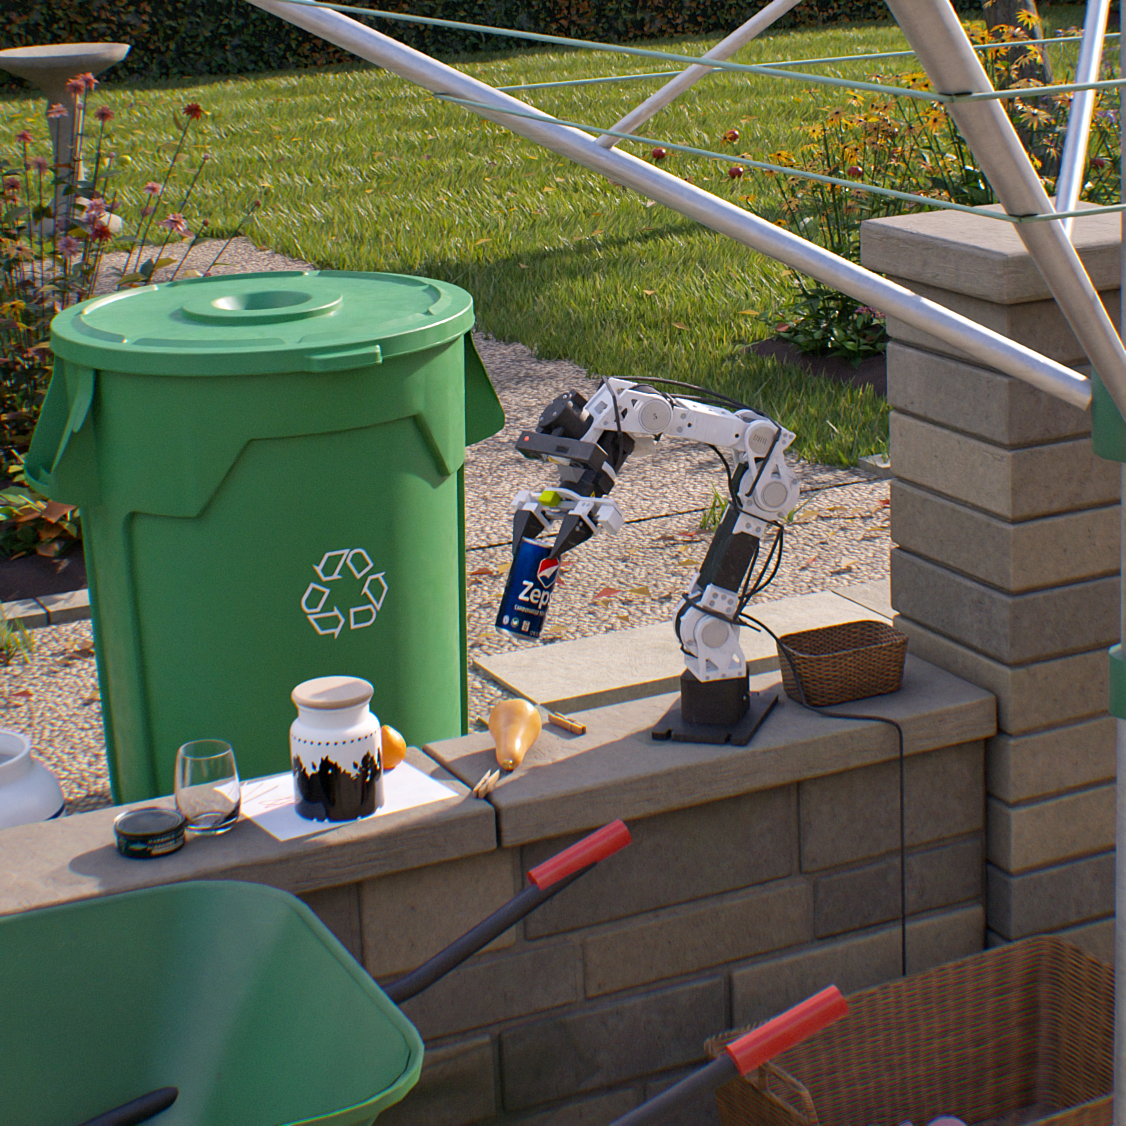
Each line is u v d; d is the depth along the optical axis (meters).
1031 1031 3.500
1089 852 3.627
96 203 6.020
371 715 3.196
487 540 5.986
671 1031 3.393
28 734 4.829
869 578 5.616
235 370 3.977
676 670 5.039
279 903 2.903
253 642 4.104
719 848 3.390
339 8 1.909
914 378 3.630
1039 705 3.537
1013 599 3.488
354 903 3.164
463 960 3.041
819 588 5.559
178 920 2.927
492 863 3.235
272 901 2.910
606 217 10.440
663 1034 3.388
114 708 4.313
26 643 5.306
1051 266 1.513
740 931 3.426
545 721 3.483
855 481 6.384
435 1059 3.236
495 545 5.956
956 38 1.170
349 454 4.086
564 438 3.283
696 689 3.424
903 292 2.023
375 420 4.086
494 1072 3.290
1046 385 1.996
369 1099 2.444
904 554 3.710
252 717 4.132
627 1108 3.385
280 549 4.076
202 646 4.119
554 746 3.390
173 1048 2.884
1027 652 3.510
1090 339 1.682
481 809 3.188
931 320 2.013
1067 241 1.499
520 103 2.092
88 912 2.895
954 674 3.629
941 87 1.219
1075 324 1.650
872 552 5.806
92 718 4.905
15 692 5.065
